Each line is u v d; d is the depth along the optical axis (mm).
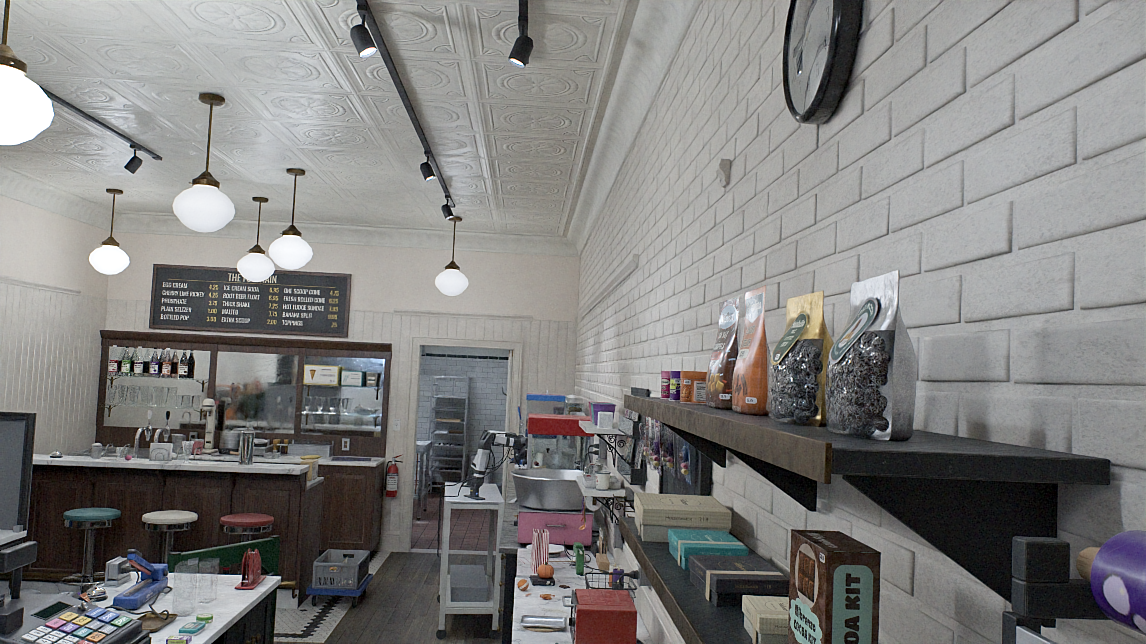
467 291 9001
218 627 3059
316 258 8931
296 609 6607
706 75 2666
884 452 732
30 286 7420
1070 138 831
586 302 7776
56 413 7954
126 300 8802
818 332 1075
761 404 1318
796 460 804
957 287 1035
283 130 5270
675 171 3158
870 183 1316
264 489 6647
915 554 1119
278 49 3902
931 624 1059
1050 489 814
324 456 8583
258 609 3604
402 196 7170
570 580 3989
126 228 8814
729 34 2364
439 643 5952
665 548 1824
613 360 5097
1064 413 818
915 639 1100
